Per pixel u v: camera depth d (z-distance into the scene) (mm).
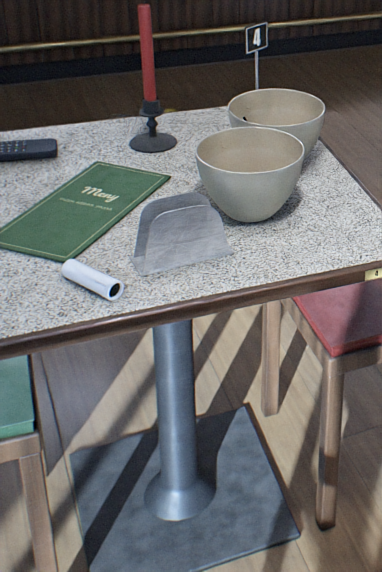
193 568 1751
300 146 1533
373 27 4525
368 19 4493
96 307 1284
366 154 3459
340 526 1872
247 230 1493
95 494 1900
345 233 1501
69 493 1918
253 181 1428
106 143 1760
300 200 1595
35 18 3779
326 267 1406
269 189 1448
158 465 1978
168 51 4136
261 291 1347
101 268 1372
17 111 3642
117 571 1739
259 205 1466
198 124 1863
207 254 1410
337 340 1684
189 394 1777
